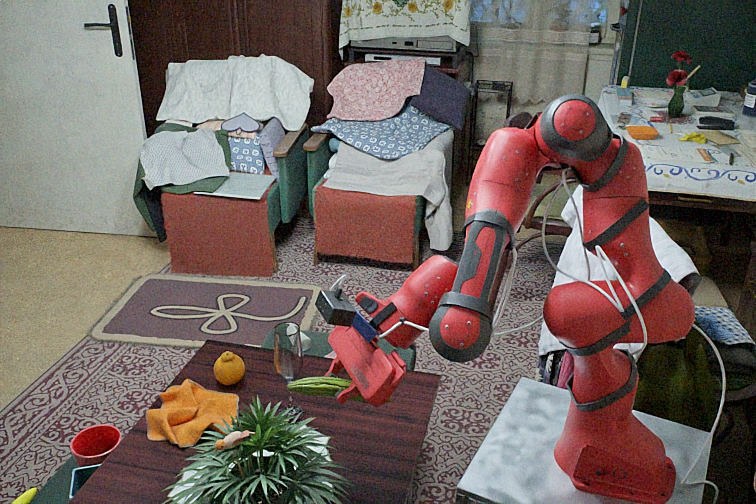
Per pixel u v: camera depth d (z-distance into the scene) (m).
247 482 1.157
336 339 1.334
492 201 1.208
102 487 1.336
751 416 2.246
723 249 3.658
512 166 1.216
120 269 3.421
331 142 3.467
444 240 3.286
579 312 1.180
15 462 2.231
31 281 3.308
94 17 3.268
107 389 2.568
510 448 1.405
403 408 1.551
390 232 3.258
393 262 3.331
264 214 3.203
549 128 1.170
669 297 1.186
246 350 1.749
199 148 3.318
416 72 3.499
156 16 4.222
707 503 2.101
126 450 1.427
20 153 3.636
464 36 3.771
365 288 3.253
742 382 1.860
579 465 1.309
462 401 2.517
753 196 2.406
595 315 1.177
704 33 3.522
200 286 3.250
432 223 3.357
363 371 1.241
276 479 1.140
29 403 2.494
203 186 3.186
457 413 2.458
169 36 4.253
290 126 3.512
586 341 1.198
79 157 3.597
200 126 3.421
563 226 2.788
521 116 3.027
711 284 3.094
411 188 3.230
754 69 3.535
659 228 1.658
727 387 1.844
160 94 4.437
